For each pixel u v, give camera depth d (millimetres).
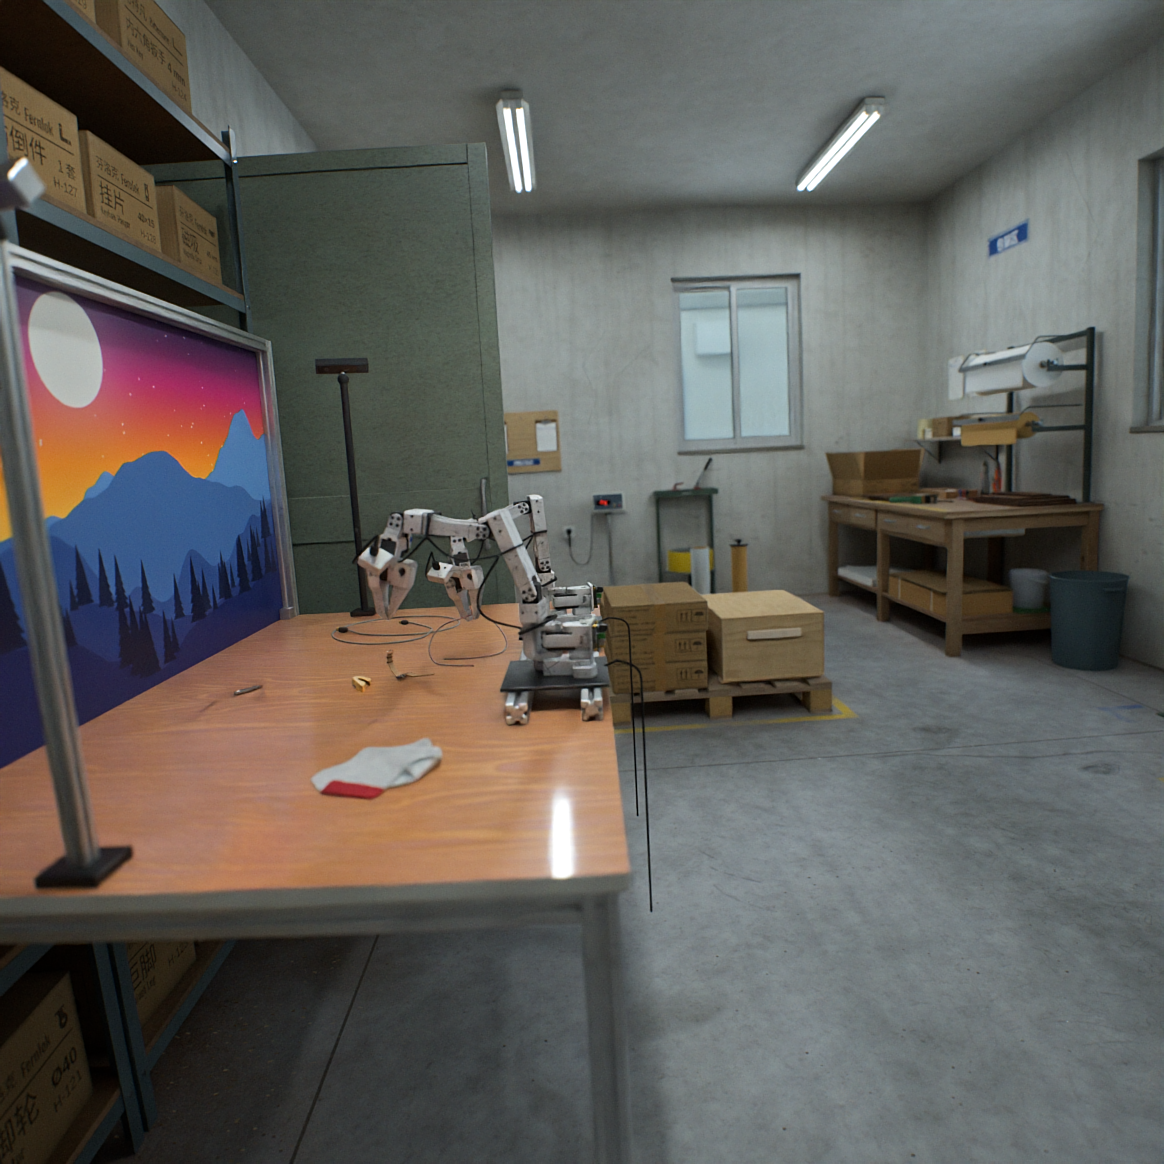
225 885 678
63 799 689
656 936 1888
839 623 5153
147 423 1384
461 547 1424
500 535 1147
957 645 4182
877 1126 1304
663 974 1744
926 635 4699
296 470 2335
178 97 1787
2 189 603
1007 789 2564
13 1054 1092
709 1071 1453
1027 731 3062
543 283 5800
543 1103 1399
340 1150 1313
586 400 5938
